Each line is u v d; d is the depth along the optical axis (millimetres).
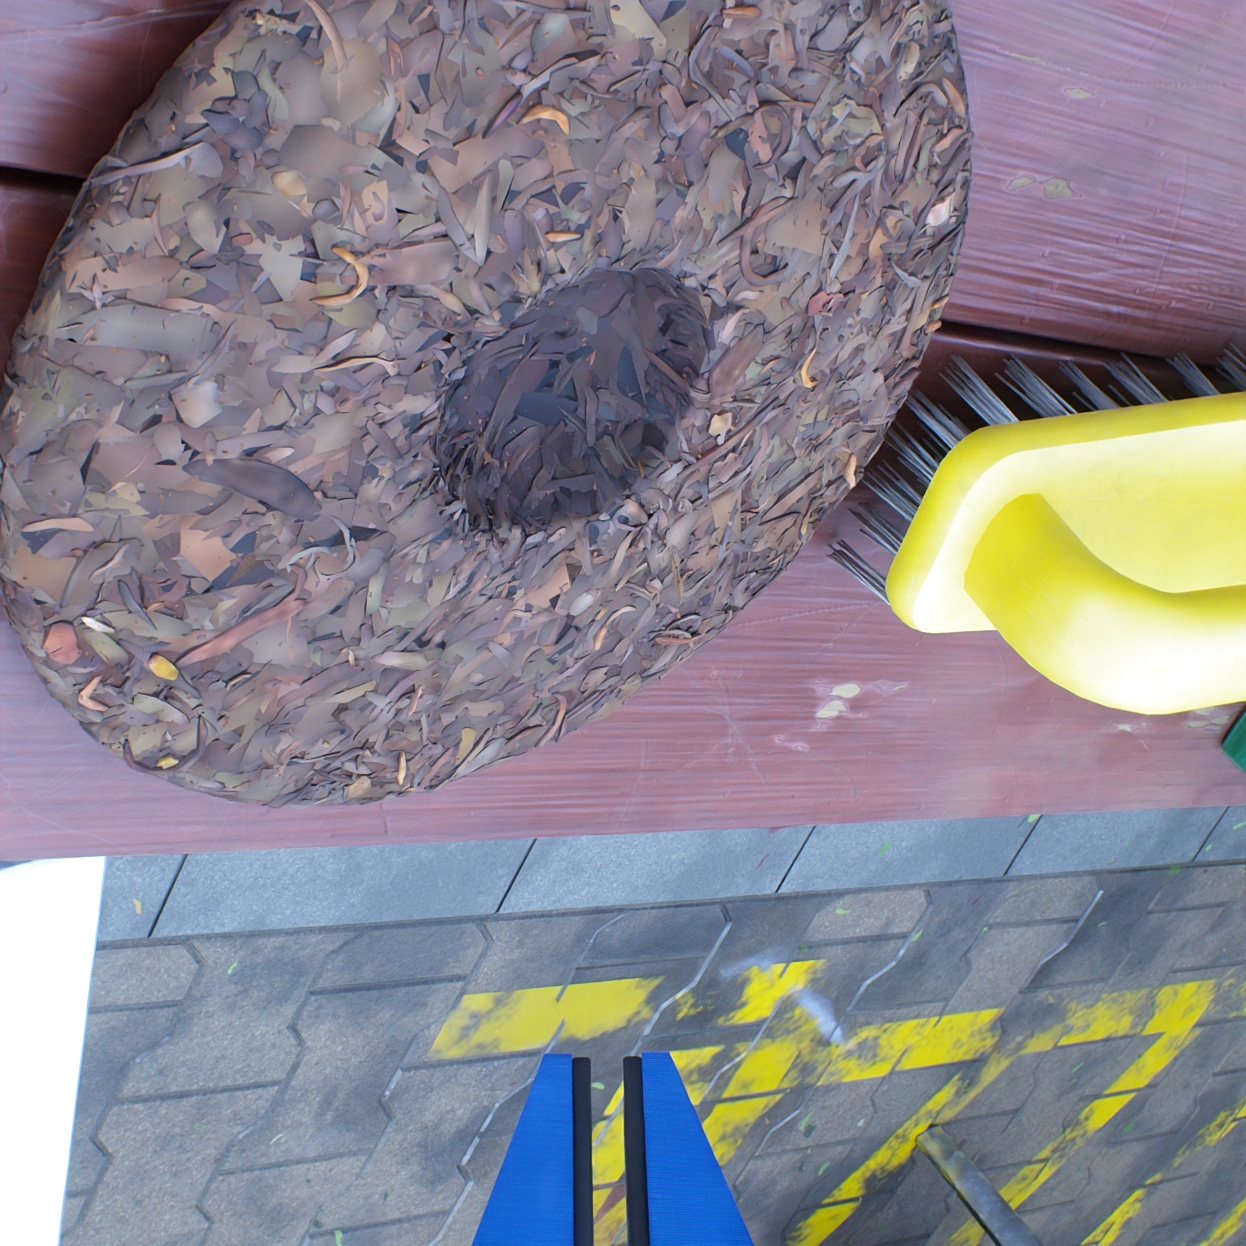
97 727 448
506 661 491
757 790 613
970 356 553
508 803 559
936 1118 2800
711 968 2316
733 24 422
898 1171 2830
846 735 620
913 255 489
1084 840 2582
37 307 389
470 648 481
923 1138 2790
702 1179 260
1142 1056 3024
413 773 503
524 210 418
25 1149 632
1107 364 586
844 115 450
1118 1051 2972
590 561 483
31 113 381
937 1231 3002
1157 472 555
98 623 428
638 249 437
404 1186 2251
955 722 646
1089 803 715
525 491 472
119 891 1787
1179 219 565
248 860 1847
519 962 2131
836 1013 2510
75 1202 1987
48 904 580
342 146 392
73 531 413
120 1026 1882
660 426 476
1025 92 508
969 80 496
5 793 468
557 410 474
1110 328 576
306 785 488
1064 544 518
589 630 499
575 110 412
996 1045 2772
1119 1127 3126
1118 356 592
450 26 390
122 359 396
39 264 399
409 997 2071
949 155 480
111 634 433
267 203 392
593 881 2118
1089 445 534
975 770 667
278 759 477
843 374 496
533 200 417
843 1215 2818
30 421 397
